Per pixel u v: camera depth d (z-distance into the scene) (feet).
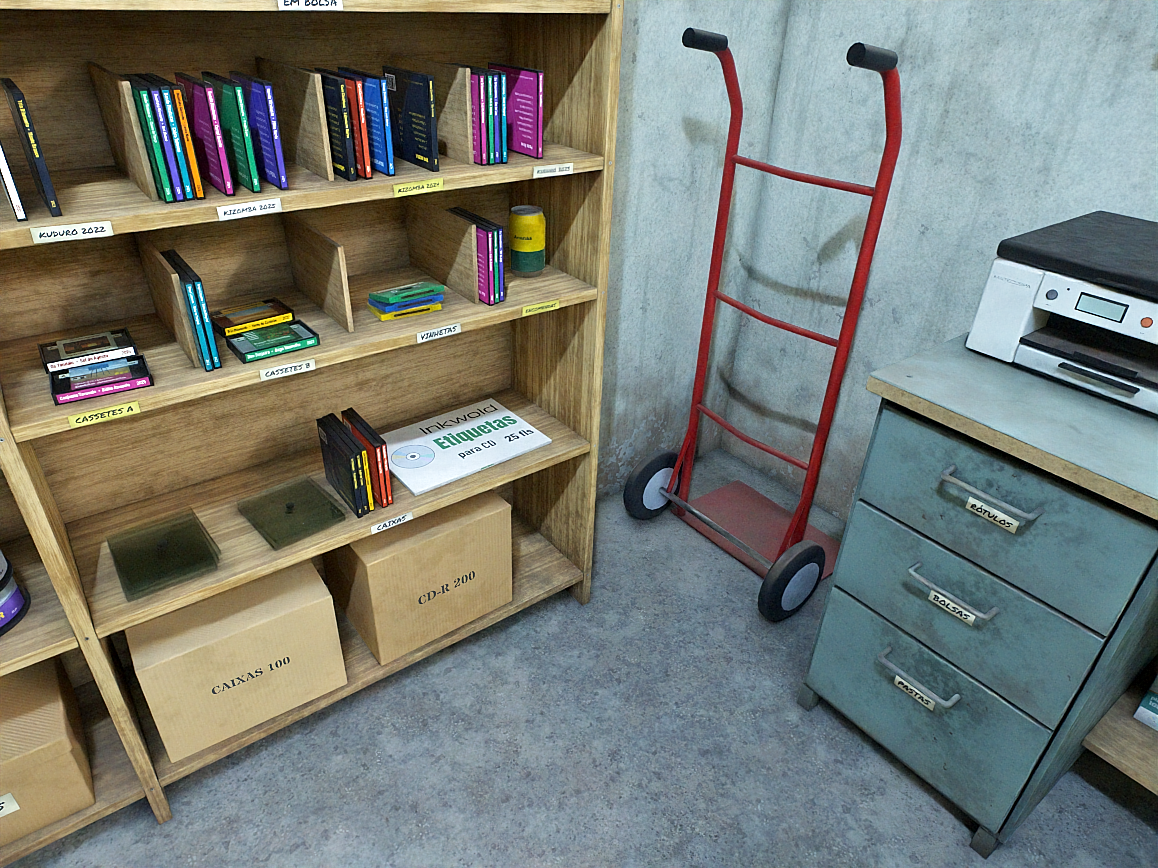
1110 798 4.386
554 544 5.674
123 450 4.025
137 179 3.050
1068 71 4.308
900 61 5.049
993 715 3.689
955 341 3.966
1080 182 4.421
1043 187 4.584
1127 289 3.180
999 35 4.534
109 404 3.003
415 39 4.011
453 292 4.183
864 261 4.419
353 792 4.279
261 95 2.976
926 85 4.959
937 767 4.065
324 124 3.178
